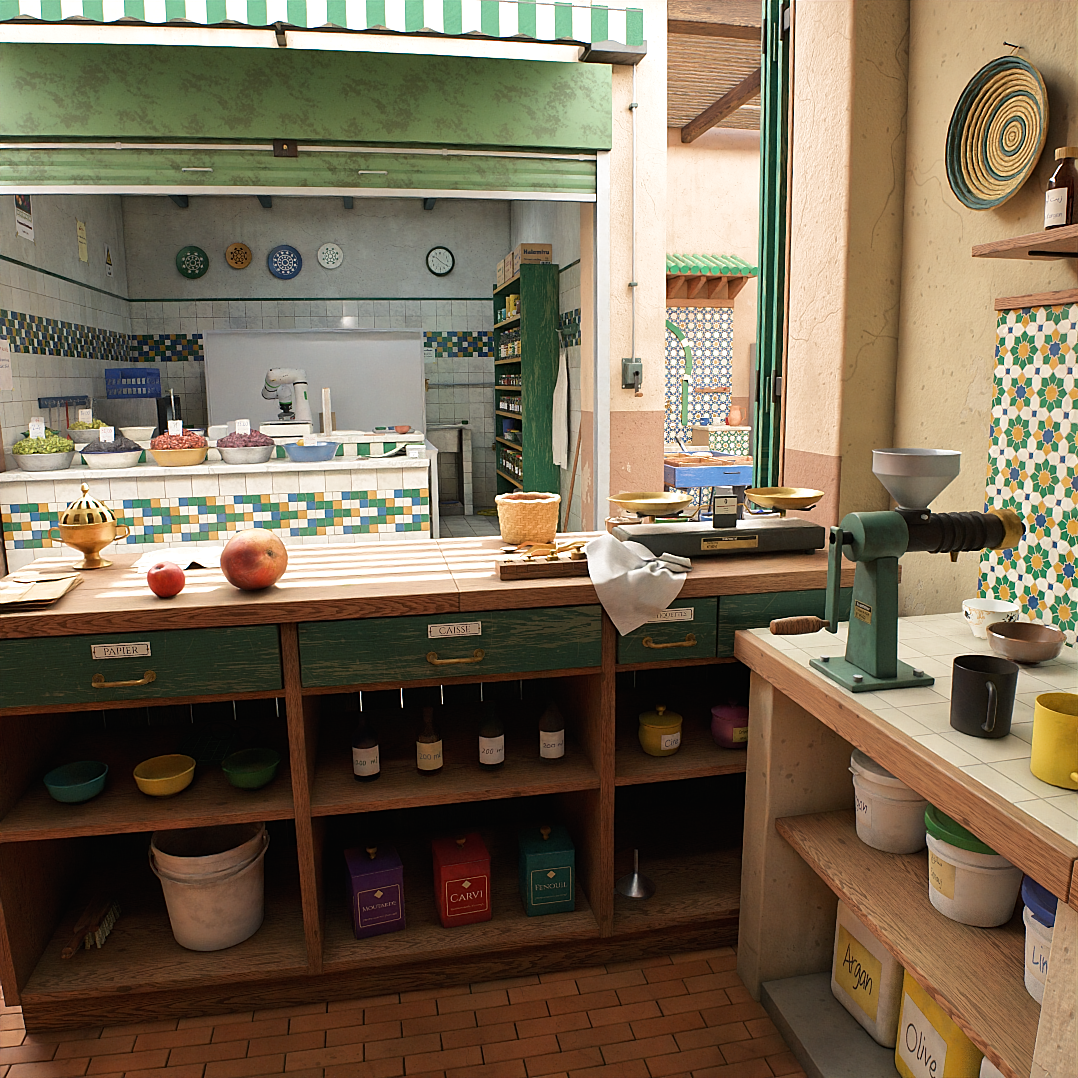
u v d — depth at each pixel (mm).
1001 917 1299
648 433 5159
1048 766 1011
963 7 1724
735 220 8487
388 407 7742
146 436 5223
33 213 5505
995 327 1705
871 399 2049
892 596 1356
